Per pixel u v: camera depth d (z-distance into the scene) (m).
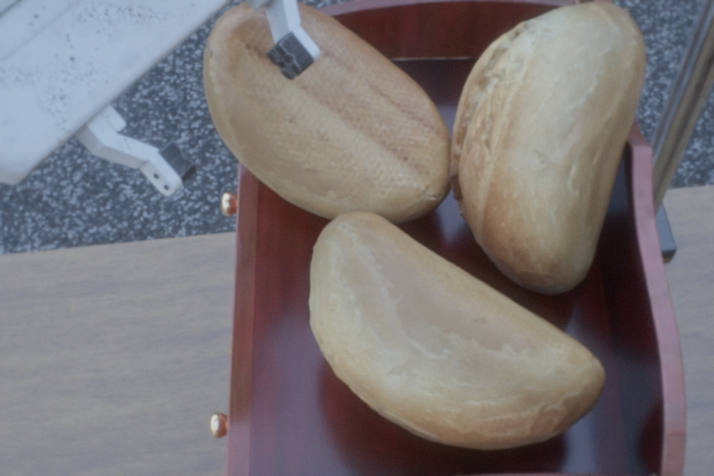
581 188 0.512
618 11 0.522
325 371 0.573
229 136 0.577
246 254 0.610
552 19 0.524
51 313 0.926
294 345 0.581
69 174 1.929
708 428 0.870
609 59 0.503
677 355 0.487
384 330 0.482
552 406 0.486
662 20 2.106
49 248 1.851
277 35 0.513
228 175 1.925
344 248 0.503
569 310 0.590
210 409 0.881
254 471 0.545
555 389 0.485
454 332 0.481
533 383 0.481
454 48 0.674
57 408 0.882
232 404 0.564
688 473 0.851
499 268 0.563
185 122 1.986
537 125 0.503
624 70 0.505
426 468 0.545
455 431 0.489
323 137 0.564
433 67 0.678
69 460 0.859
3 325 0.921
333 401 0.564
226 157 1.945
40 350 0.909
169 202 1.897
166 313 0.926
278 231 0.617
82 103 0.445
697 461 0.855
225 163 1.938
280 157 0.572
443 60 0.681
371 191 0.570
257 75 0.558
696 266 0.946
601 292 0.596
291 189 0.581
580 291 0.596
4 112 0.431
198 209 1.889
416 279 0.491
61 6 0.449
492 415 0.481
